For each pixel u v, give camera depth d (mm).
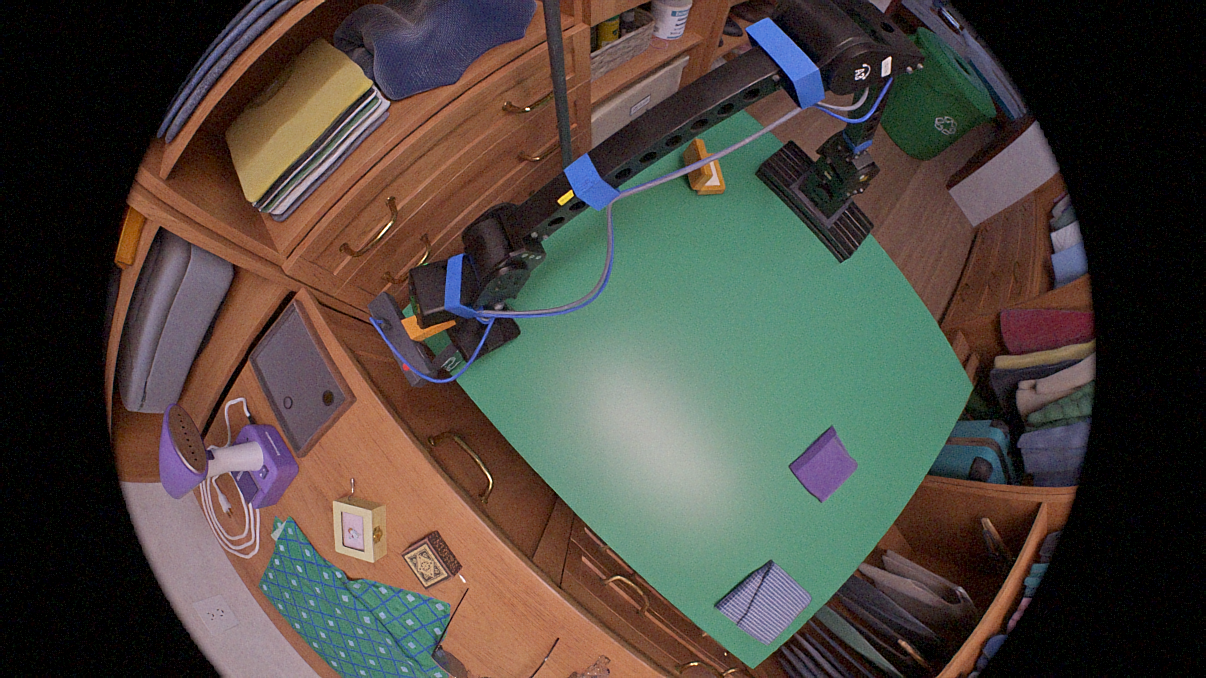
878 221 1550
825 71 233
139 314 295
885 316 715
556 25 345
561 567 653
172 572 274
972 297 1267
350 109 434
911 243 1541
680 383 694
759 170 734
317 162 451
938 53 910
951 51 925
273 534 493
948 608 601
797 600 626
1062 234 587
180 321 379
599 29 760
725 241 728
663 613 887
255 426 474
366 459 526
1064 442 408
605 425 683
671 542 657
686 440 681
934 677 576
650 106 1115
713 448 679
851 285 722
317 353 537
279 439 511
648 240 726
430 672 469
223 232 356
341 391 530
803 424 685
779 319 710
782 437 682
